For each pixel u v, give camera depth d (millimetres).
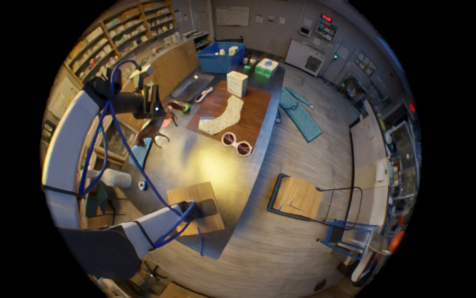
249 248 1004
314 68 1896
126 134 1177
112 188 1194
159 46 1153
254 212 1172
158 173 443
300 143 1460
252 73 678
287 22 1151
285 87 1879
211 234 360
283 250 957
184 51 1376
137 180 427
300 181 810
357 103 1731
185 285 685
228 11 1265
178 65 1496
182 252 956
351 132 1460
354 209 851
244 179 437
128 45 582
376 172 611
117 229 57
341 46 830
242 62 728
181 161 462
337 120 1655
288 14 873
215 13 1374
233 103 545
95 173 203
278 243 1006
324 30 730
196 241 346
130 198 392
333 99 1906
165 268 796
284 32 1521
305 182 801
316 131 1528
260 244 1019
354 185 1062
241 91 533
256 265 894
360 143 1141
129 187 412
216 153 474
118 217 1018
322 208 1120
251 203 1210
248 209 1186
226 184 431
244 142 458
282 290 599
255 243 1027
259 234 1070
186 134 507
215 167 454
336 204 1108
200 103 572
